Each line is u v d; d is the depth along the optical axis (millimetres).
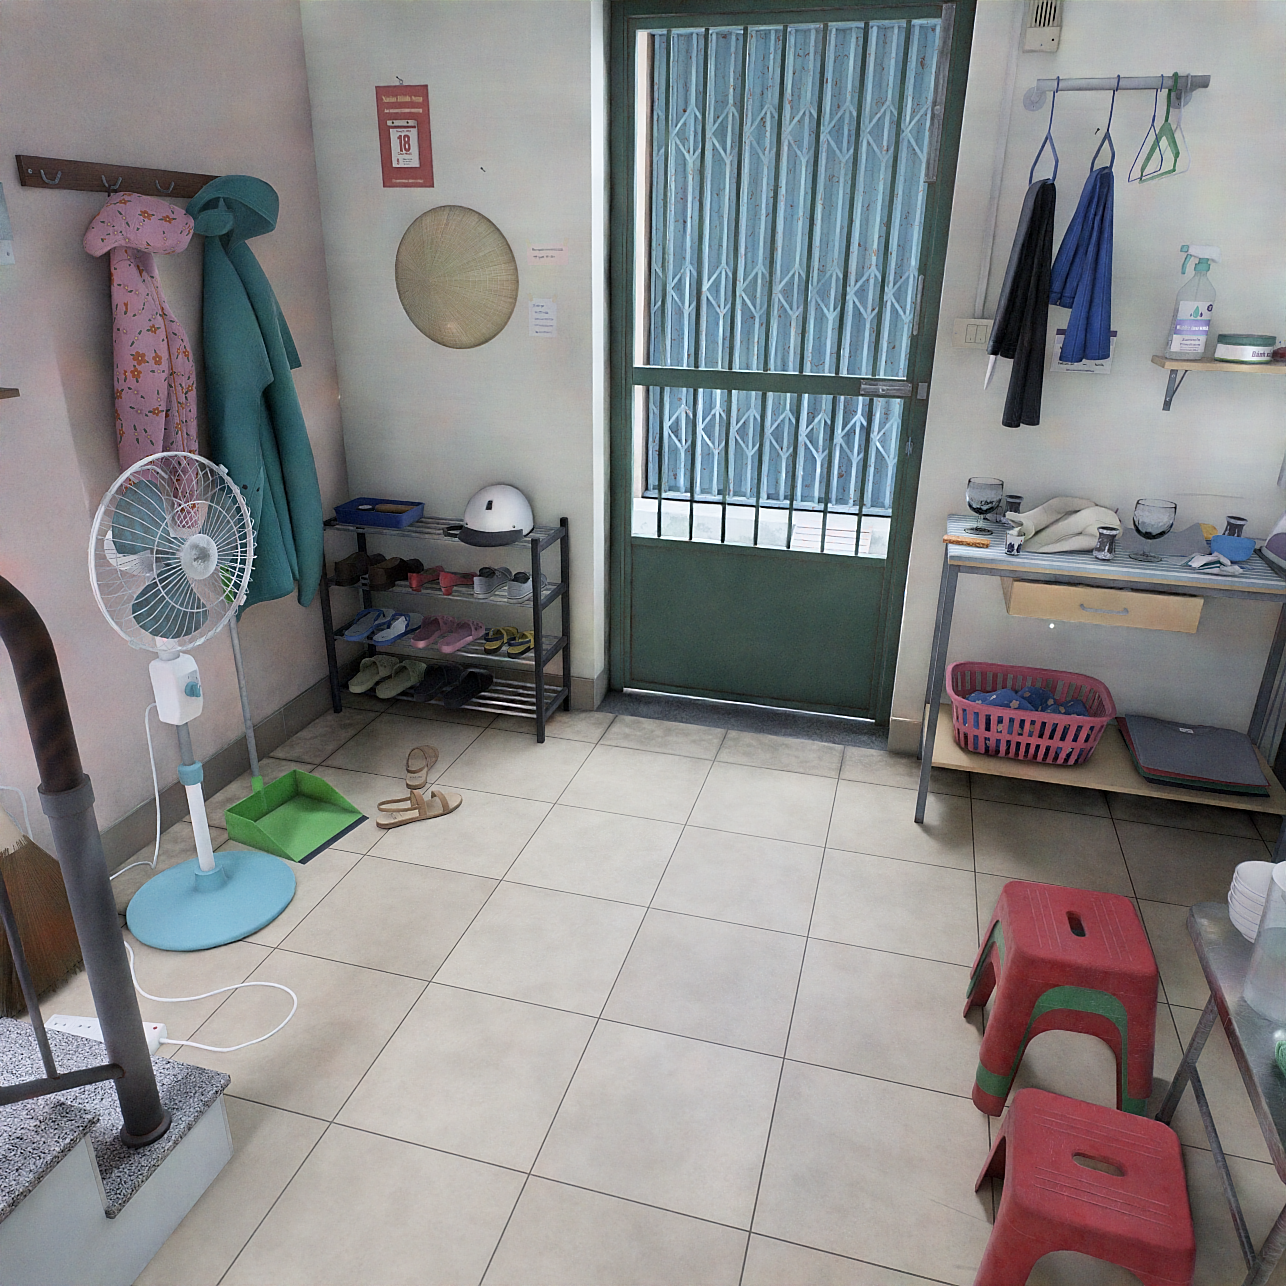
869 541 5226
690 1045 2045
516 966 2261
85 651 2418
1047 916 1889
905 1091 1941
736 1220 1677
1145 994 1751
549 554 3345
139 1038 1538
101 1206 1474
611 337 3200
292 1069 1969
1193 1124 1878
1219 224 2502
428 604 3547
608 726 3403
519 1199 1708
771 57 4968
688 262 5431
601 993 2183
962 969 2275
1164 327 2617
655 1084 1948
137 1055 1540
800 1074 1977
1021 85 2509
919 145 4975
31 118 2112
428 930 2375
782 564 3343
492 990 2187
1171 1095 1821
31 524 2228
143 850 2668
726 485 3291
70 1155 1403
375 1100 1901
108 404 2400
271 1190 1717
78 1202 1428
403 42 2875
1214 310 2572
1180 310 2492
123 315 2293
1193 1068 1767
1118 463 2766
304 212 3048
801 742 3314
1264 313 2545
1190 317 2488
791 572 3345
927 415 2902
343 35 2914
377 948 2311
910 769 3152
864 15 2702
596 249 2979
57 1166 1382
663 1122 1863
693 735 3349
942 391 2823
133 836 2636
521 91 2837
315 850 2675
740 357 5574
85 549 2383
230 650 2947
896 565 3218
